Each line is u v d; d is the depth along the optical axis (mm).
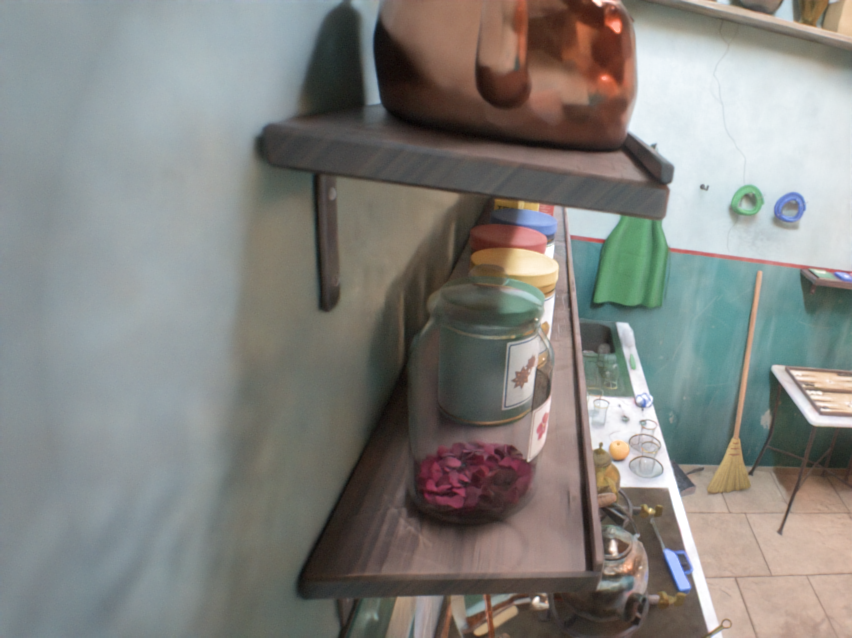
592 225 2601
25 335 161
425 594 410
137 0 192
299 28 313
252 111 272
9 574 162
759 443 3313
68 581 186
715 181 2633
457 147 313
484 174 303
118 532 208
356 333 471
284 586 368
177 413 236
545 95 357
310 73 332
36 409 167
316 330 381
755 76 2479
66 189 170
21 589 167
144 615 227
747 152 2608
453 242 977
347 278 435
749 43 2419
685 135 2522
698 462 3278
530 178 309
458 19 334
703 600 1344
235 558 298
